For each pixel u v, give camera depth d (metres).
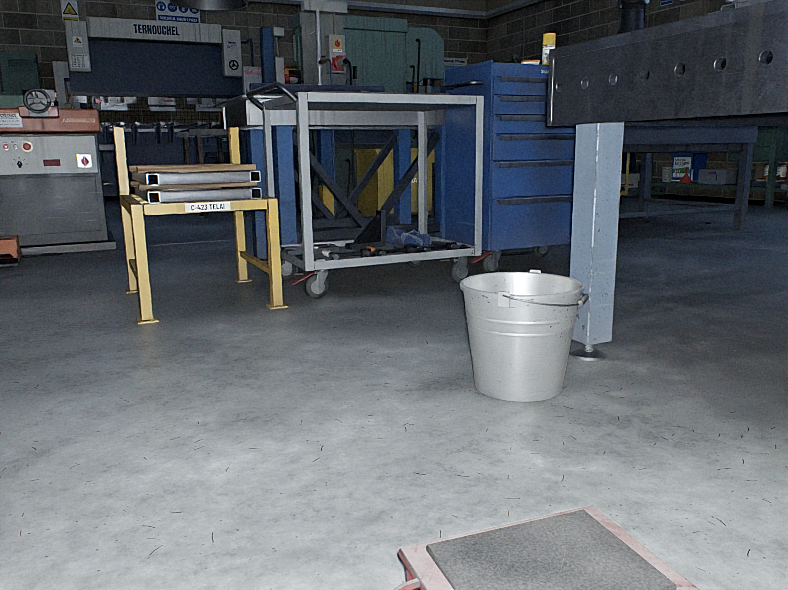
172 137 8.661
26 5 8.727
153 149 8.687
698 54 1.386
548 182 3.167
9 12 8.667
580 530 0.882
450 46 11.351
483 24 11.532
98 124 4.071
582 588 0.767
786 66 1.220
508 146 3.038
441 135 3.484
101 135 8.402
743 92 1.302
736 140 4.547
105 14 9.122
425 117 3.332
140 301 2.381
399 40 6.289
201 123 8.345
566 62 1.752
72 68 8.019
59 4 8.878
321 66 4.753
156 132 8.645
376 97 2.658
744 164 4.657
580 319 1.890
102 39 8.269
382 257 2.801
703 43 1.372
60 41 8.962
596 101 1.667
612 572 0.795
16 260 3.714
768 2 1.238
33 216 4.046
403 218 4.056
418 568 0.824
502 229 3.108
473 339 1.636
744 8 1.282
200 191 2.404
